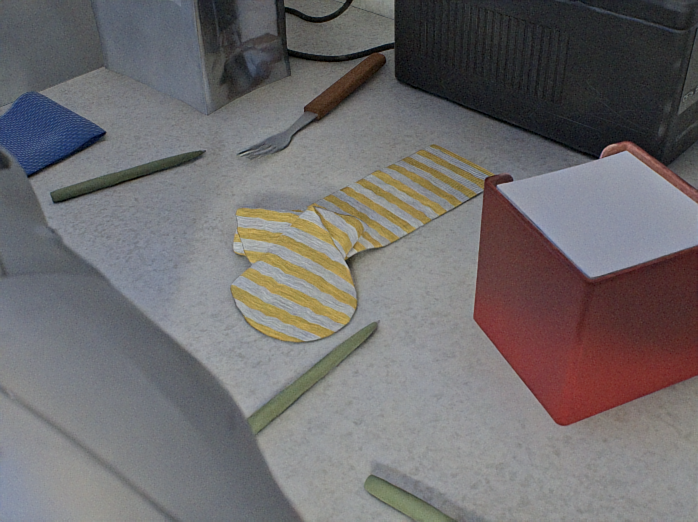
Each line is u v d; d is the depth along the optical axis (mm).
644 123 609
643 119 608
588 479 416
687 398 457
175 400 127
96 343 132
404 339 503
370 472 425
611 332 409
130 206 631
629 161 469
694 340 446
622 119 622
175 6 715
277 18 765
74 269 158
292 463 431
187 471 116
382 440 441
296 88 783
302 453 436
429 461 429
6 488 109
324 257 543
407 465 427
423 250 574
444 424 449
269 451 438
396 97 761
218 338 509
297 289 529
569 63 632
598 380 430
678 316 425
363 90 775
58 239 162
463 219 602
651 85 590
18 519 107
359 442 441
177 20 723
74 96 787
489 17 664
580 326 398
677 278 404
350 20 916
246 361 492
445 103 749
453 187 632
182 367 137
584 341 404
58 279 146
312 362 490
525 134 699
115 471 111
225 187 647
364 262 565
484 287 488
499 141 691
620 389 445
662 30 563
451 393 467
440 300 531
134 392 124
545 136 685
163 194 642
